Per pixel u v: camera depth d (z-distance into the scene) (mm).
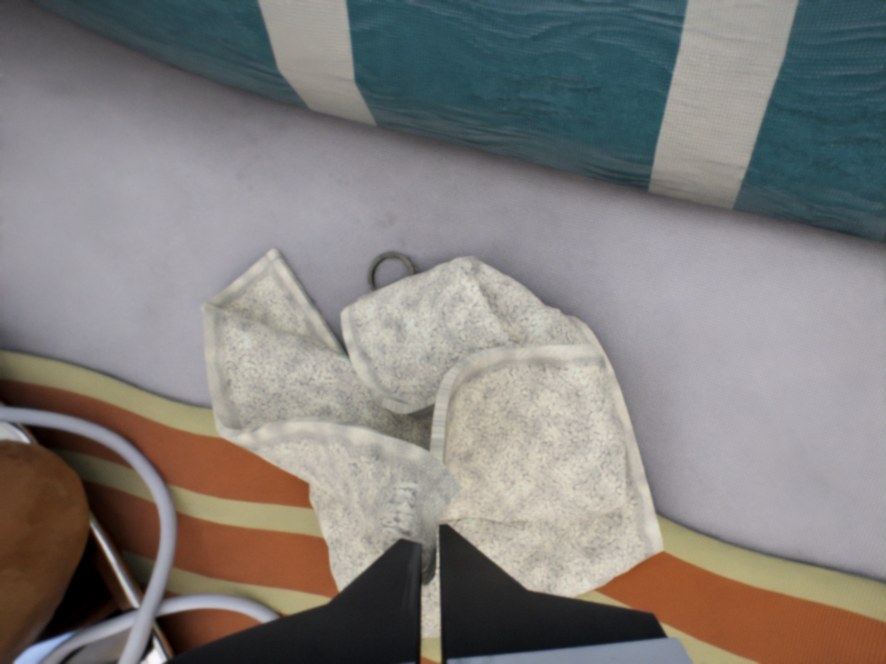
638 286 214
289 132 239
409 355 203
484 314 191
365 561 214
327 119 235
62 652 269
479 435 195
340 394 225
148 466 269
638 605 226
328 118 235
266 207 246
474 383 182
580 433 185
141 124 255
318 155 238
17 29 260
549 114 184
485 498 207
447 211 227
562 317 208
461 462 200
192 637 281
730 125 174
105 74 255
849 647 210
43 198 271
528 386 185
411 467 130
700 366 212
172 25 197
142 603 251
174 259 261
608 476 185
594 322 219
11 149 269
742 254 204
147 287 266
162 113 252
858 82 164
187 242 258
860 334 198
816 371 203
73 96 260
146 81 252
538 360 182
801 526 211
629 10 171
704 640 222
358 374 214
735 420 212
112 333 274
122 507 281
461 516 217
